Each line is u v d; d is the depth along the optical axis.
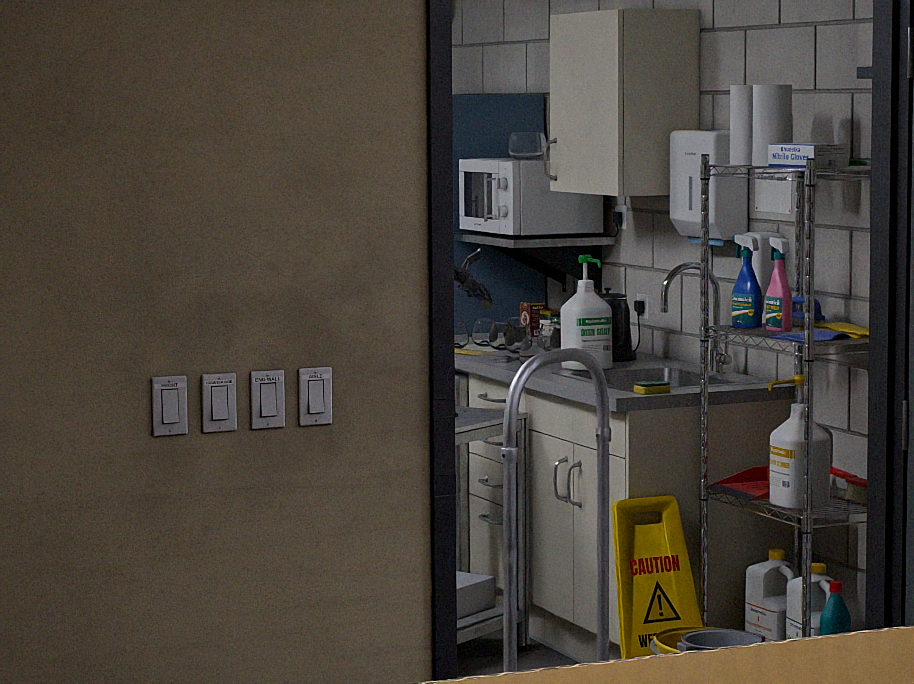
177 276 4.255
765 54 6.806
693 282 7.288
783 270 6.345
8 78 4.087
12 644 4.195
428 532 4.522
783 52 6.711
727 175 6.339
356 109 4.369
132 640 4.290
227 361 4.312
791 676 0.432
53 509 4.201
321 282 4.375
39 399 4.170
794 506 6.159
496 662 7.024
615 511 6.464
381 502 4.473
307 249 4.356
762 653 0.430
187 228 4.254
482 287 7.413
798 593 6.327
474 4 8.778
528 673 0.411
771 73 6.780
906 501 4.979
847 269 6.454
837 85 6.452
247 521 4.361
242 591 4.372
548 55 8.193
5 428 4.149
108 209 4.188
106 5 4.148
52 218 4.146
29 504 4.182
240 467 4.345
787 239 6.745
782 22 6.708
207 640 4.352
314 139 4.340
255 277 4.319
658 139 7.140
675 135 7.084
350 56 4.353
